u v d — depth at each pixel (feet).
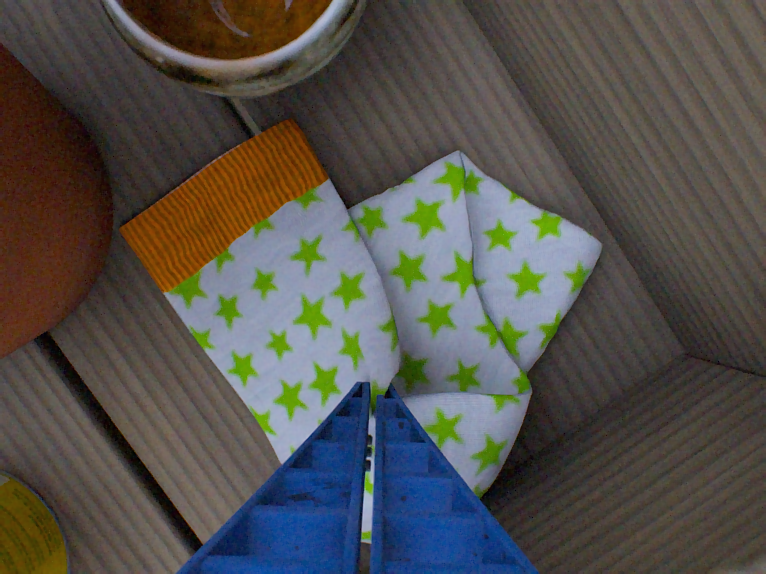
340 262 0.568
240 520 0.294
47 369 0.643
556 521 0.526
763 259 0.432
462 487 0.335
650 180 0.509
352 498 0.318
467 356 0.608
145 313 0.644
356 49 0.636
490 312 0.622
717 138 0.398
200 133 0.634
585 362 0.668
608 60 0.457
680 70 0.390
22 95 0.412
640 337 0.669
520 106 0.647
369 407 0.522
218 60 0.461
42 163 0.423
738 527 0.393
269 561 0.260
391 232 0.600
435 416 0.542
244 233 0.613
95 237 0.568
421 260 0.606
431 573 0.256
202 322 0.637
